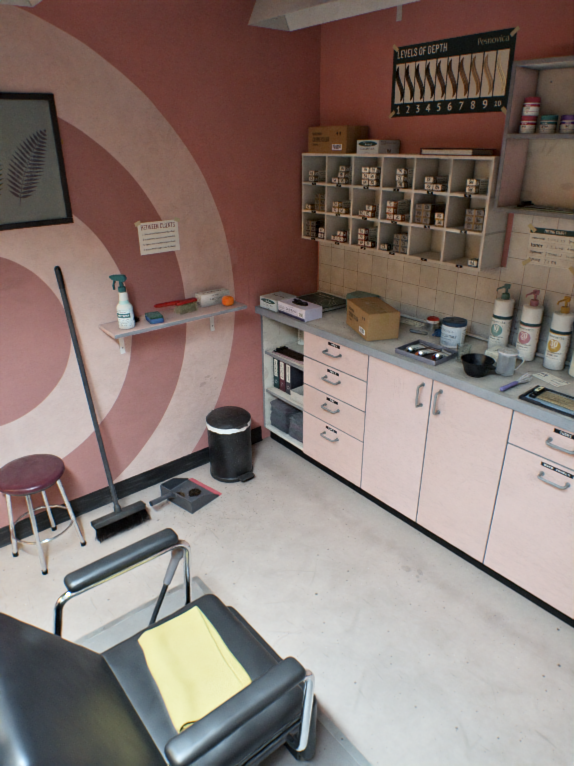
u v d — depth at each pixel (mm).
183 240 2610
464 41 2152
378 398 2457
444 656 1947
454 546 2431
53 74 2018
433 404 2158
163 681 1330
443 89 2286
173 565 1651
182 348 2809
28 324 2266
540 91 1978
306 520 2675
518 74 1883
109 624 2090
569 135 1790
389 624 2085
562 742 1643
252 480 2997
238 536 2569
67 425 2531
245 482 2980
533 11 1919
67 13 1977
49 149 2090
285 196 2918
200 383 2959
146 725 1248
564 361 2122
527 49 1975
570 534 1876
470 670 1891
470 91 2195
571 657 1928
